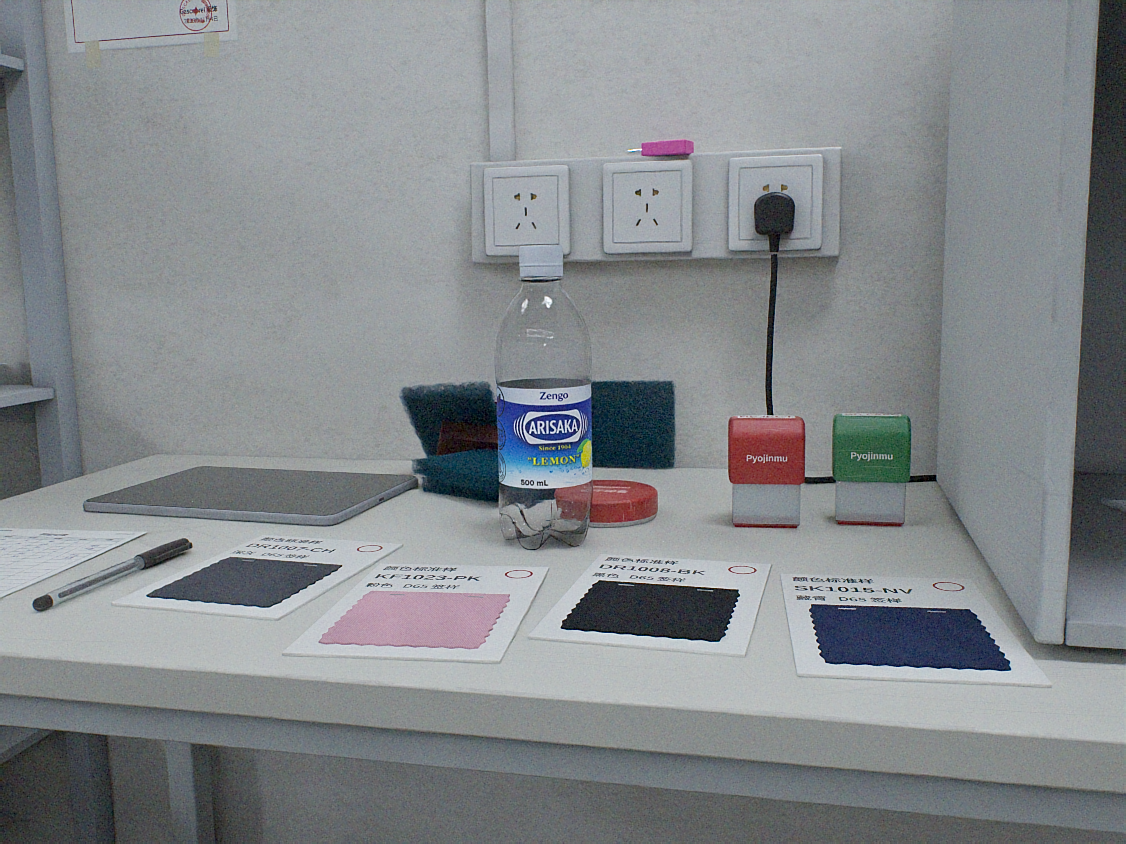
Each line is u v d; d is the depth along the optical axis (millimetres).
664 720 486
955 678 504
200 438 1183
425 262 1091
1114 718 462
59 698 564
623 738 492
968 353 755
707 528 809
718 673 521
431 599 636
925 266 979
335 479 981
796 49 977
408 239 1092
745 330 1026
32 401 1145
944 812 485
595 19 1015
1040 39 539
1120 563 619
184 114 1129
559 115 1036
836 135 980
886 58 960
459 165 1067
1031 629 538
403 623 593
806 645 551
